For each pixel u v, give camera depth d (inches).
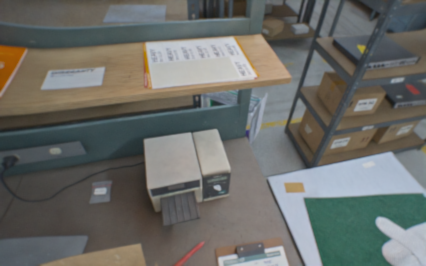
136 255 23.47
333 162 84.42
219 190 35.11
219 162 34.43
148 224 34.59
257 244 33.29
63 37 26.61
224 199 37.97
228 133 44.93
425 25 155.79
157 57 27.14
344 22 174.40
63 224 33.63
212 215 36.15
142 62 26.44
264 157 88.71
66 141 36.35
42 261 30.72
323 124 73.06
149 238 33.34
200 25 29.83
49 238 32.38
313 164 81.43
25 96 21.64
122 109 47.16
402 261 33.06
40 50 26.53
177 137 36.93
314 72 128.17
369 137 85.95
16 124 42.77
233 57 28.34
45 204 35.32
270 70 27.25
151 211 35.88
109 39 28.05
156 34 29.15
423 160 93.33
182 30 29.66
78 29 26.44
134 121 37.24
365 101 71.98
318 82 122.44
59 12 37.06
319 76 126.03
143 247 32.51
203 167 33.68
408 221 37.62
